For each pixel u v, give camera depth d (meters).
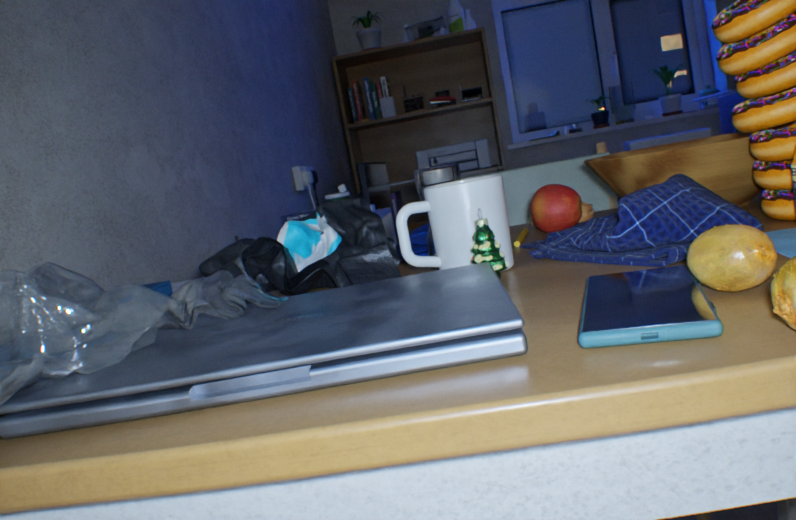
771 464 0.342
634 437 0.345
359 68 3.623
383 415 0.317
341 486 0.361
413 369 0.364
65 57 1.054
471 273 0.530
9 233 0.862
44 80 0.989
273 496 0.365
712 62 3.671
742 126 0.634
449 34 3.284
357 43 3.637
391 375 0.366
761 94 0.627
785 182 0.620
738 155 0.713
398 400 0.334
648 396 0.300
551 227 0.829
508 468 0.353
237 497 0.367
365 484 0.360
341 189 1.911
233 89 1.852
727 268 0.398
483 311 0.391
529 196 1.411
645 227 0.579
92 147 1.099
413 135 3.650
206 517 0.370
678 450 0.344
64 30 1.061
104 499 0.328
